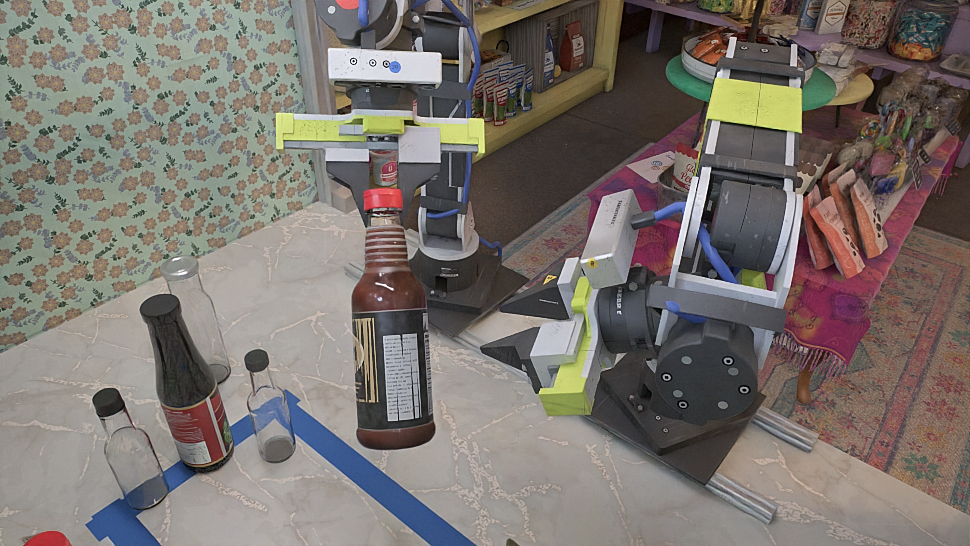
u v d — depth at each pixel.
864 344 2.153
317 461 0.860
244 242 1.248
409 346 0.580
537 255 2.514
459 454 0.872
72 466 0.847
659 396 0.862
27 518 0.788
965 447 1.829
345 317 1.084
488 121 3.170
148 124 1.041
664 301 0.435
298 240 1.256
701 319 0.442
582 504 0.816
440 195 0.982
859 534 0.791
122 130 1.014
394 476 0.844
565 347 0.496
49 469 0.843
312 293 1.132
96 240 1.049
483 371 0.993
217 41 1.073
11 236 0.953
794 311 1.796
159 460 0.857
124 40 0.966
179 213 1.141
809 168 1.831
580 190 2.919
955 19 3.114
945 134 2.346
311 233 1.276
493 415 0.926
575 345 0.497
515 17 2.891
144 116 1.031
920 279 2.436
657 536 0.784
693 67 2.075
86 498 0.811
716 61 2.074
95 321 1.066
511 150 3.211
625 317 0.506
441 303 1.057
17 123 0.904
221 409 0.818
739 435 0.872
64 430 0.892
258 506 0.806
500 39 3.451
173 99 1.055
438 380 0.977
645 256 2.024
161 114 1.050
